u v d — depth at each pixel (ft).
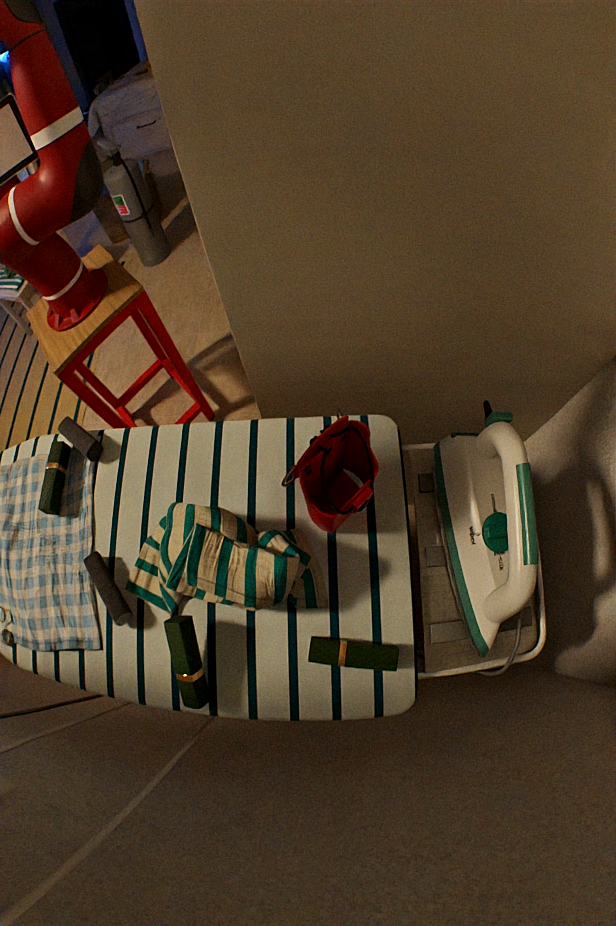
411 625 1.251
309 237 0.982
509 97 0.522
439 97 0.565
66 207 1.537
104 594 1.212
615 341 1.330
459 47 0.437
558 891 0.283
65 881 0.310
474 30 0.389
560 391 1.810
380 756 1.267
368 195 0.846
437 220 0.909
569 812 0.545
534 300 1.176
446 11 0.362
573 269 0.996
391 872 0.529
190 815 0.774
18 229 1.436
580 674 1.615
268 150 0.714
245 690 1.184
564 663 1.809
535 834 0.519
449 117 0.609
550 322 1.281
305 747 1.413
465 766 1.041
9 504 1.417
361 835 0.713
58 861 0.365
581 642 1.671
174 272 5.816
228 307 1.245
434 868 0.514
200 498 1.438
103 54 5.510
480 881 0.419
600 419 1.621
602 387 1.581
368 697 1.166
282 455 1.490
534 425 2.252
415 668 1.199
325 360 1.585
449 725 1.500
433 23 0.396
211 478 1.465
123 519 1.413
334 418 1.541
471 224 0.907
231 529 1.183
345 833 0.730
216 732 1.545
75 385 2.583
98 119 6.300
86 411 4.915
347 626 1.260
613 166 0.590
